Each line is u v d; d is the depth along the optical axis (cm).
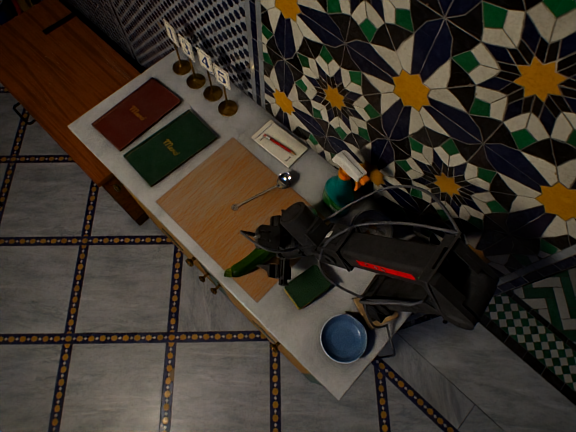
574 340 174.3
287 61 87.1
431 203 85.3
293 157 106.1
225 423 158.2
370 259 63.5
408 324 152.8
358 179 80.5
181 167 104.7
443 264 55.3
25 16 172.0
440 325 175.2
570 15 41.6
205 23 101.9
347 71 74.9
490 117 58.6
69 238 184.7
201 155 106.2
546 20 43.7
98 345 167.6
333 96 83.9
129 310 173.4
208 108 111.9
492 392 165.4
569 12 41.5
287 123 108.2
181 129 107.7
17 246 182.4
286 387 163.9
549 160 56.3
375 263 63.1
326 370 87.2
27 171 196.9
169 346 168.4
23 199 191.2
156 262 181.8
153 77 115.4
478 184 70.5
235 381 164.1
